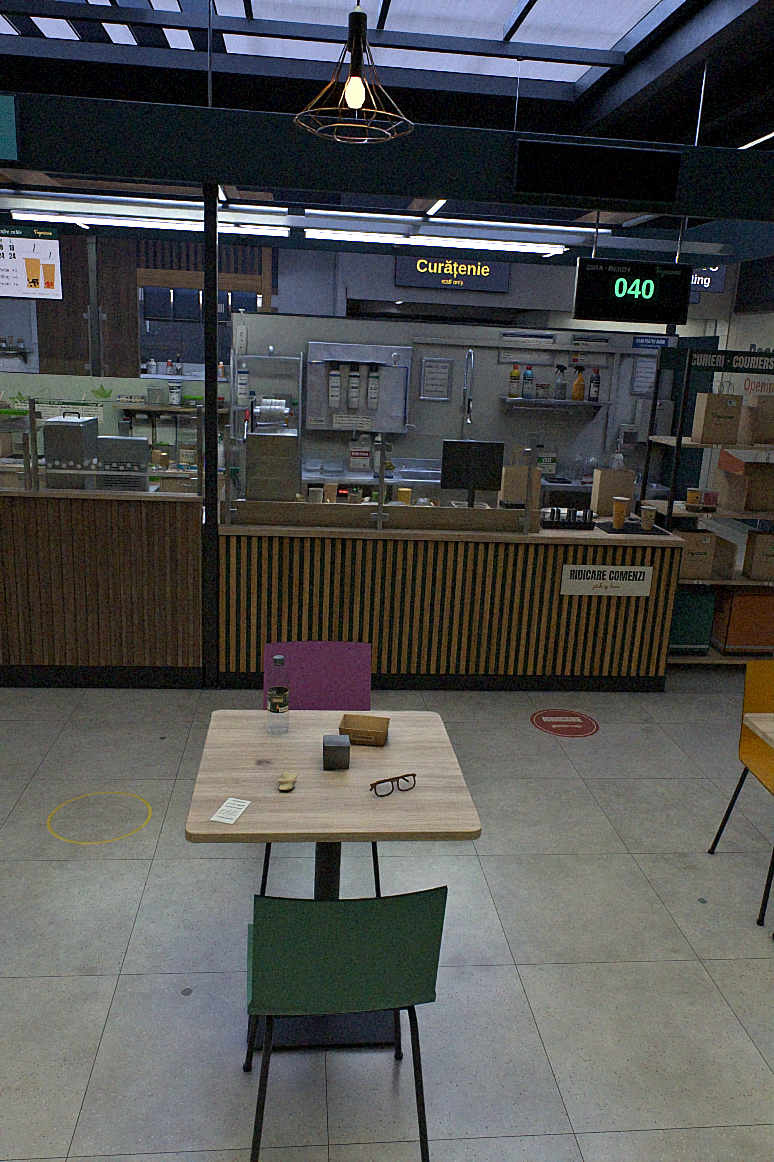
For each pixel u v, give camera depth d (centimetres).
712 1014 253.0
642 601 483.2
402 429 688.0
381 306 1217.8
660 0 662.7
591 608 481.3
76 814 341.5
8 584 447.2
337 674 314.9
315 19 736.5
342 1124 211.1
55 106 391.8
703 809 369.7
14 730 410.7
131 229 650.5
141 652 461.4
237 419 686.1
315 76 844.5
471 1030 242.5
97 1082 219.5
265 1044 182.8
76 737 406.7
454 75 856.2
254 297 826.0
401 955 176.1
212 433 437.9
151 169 402.1
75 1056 227.0
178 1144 203.7
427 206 481.6
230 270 819.7
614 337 700.7
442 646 478.5
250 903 292.6
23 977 253.9
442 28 742.4
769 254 561.7
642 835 346.9
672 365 519.6
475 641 479.6
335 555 459.6
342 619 470.5
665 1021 249.4
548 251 602.4
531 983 261.8
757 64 740.6
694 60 660.2
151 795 358.5
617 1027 246.2
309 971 173.8
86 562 448.2
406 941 174.8
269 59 836.9
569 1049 237.5
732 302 1031.8
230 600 460.2
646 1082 227.9
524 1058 233.7
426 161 412.7
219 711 264.1
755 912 301.4
